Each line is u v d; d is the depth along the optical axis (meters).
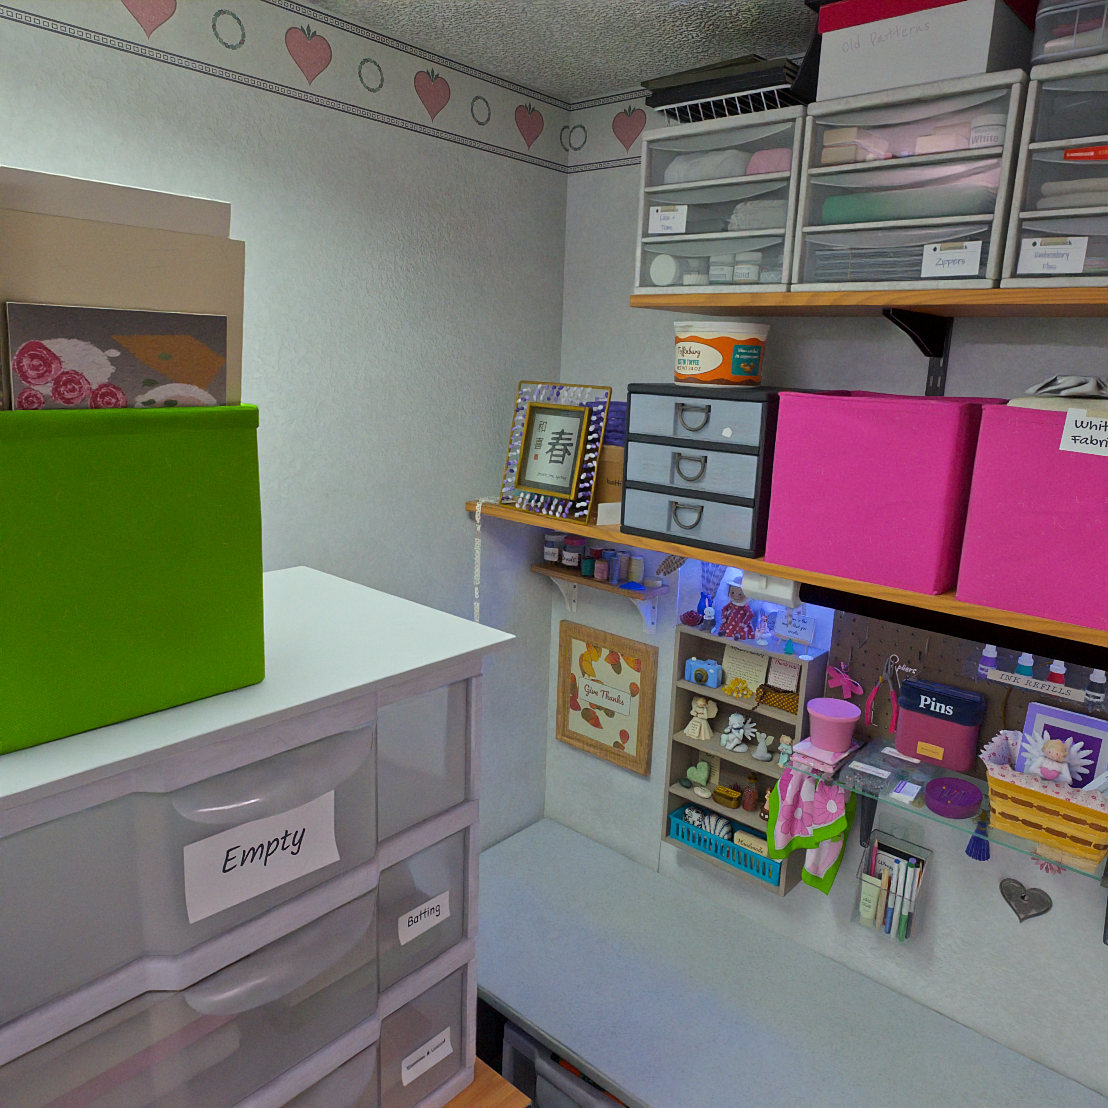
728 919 1.767
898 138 1.288
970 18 1.046
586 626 1.960
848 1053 1.435
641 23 1.363
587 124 1.771
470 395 1.723
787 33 1.381
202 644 0.772
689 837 1.770
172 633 0.749
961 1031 1.493
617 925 1.735
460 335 1.677
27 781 0.629
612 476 1.637
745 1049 1.435
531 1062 2.009
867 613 1.259
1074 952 1.379
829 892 1.653
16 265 0.616
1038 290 1.029
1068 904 1.374
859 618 1.512
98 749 0.682
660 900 1.820
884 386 1.451
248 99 1.288
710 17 1.329
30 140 1.089
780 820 1.539
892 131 1.251
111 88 1.148
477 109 1.612
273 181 1.339
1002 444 1.084
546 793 2.132
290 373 1.417
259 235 1.337
